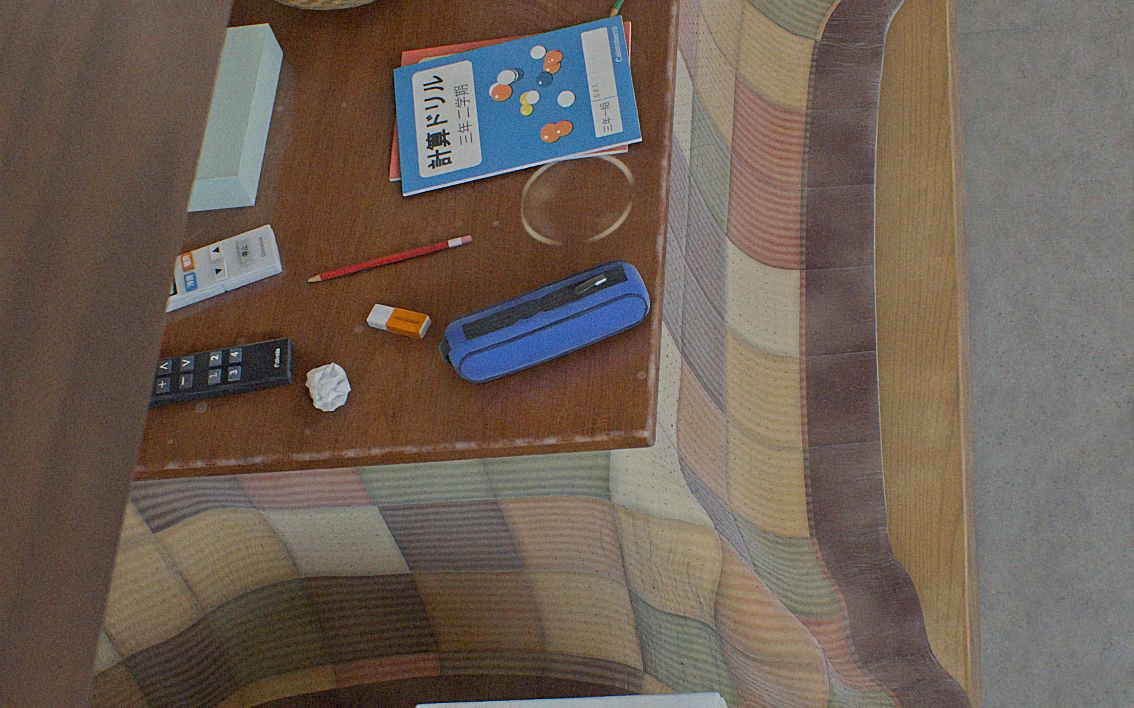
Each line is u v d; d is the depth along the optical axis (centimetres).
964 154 307.5
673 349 235.7
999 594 269.0
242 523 235.3
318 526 233.6
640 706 192.7
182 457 224.9
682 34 257.0
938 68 281.7
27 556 33.1
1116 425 278.3
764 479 248.5
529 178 235.2
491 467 222.1
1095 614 264.6
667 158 233.2
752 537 241.0
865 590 239.0
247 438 224.4
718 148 265.0
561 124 237.1
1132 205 296.4
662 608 229.6
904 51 284.5
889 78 282.5
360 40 252.4
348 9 255.7
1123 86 308.0
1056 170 302.5
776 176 273.7
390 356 226.1
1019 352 287.6
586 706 193.9
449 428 219.5
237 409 226.7
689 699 192.0
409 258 232.8
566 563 233.3
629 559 227.5
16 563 32.8
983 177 304.6
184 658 242.3
